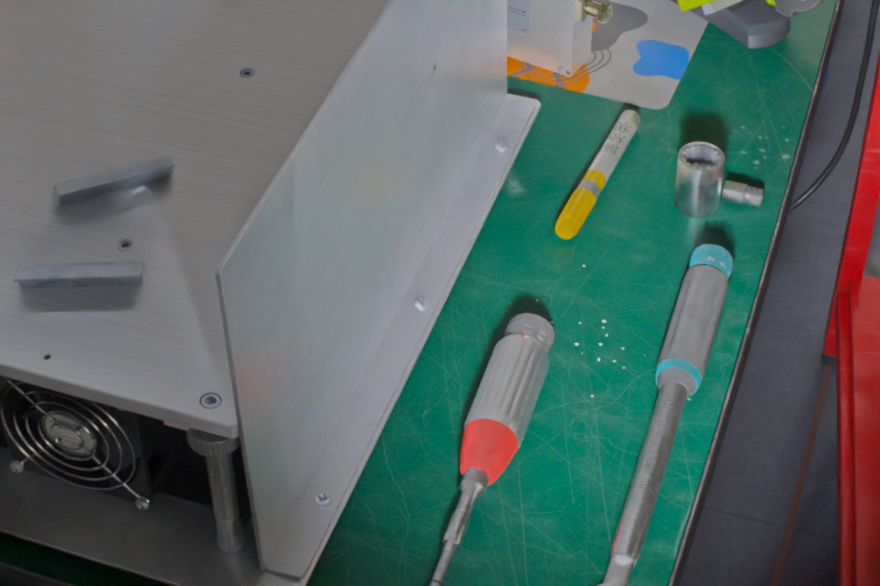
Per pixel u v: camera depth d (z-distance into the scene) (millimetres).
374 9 1131
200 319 913
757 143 1224
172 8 1136
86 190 984
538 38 1275
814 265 2314
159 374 883
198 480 977
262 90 1065
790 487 2021
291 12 1130
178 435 969
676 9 1350
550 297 1106
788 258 2325
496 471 971
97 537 948
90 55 1097
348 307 980
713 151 1152
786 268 2310
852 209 2000
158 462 974
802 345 2200
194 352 895
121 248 956
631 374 1054
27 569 943
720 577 1923
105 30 1118
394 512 975
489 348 1072
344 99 900
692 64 1297
